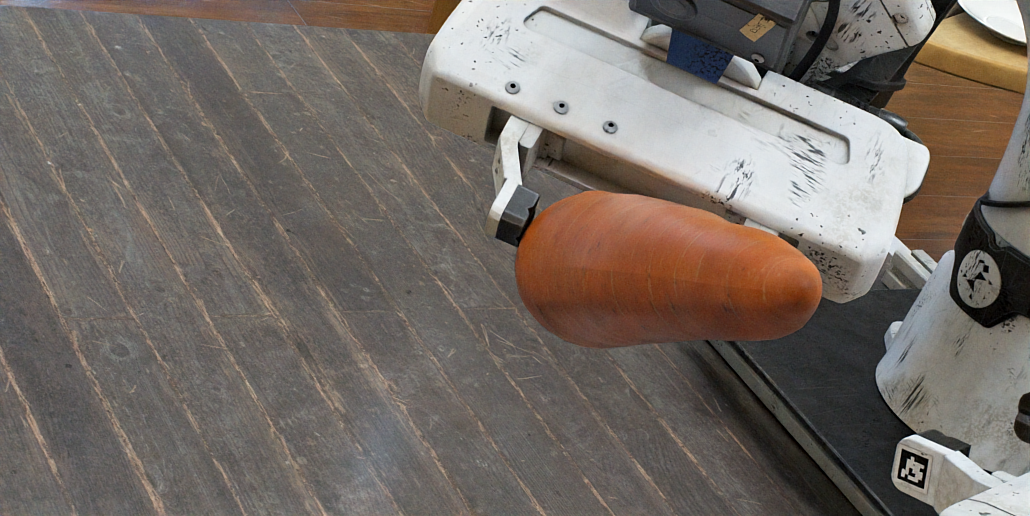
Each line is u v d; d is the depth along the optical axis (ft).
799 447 4.413
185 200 4.478
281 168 4.742
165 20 5.214
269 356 4.063
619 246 2.256
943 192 13.144
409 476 3.868
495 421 4.123
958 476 2.022
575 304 2.376
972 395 4.311
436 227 4.737
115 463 3.620
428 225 4.733
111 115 4.699
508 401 4.201
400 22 12.701
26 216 4.217
